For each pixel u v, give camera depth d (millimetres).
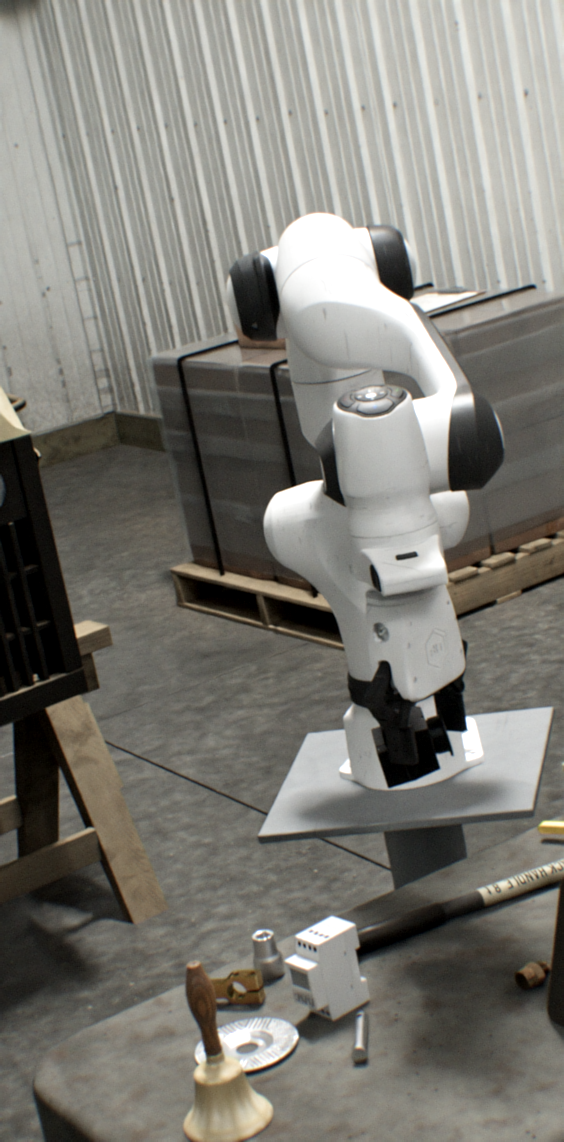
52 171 8983
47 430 9130
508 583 6029
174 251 8409
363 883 4368
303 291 2250
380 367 2257
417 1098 1895
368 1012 2068
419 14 6583
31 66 8871
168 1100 1978
